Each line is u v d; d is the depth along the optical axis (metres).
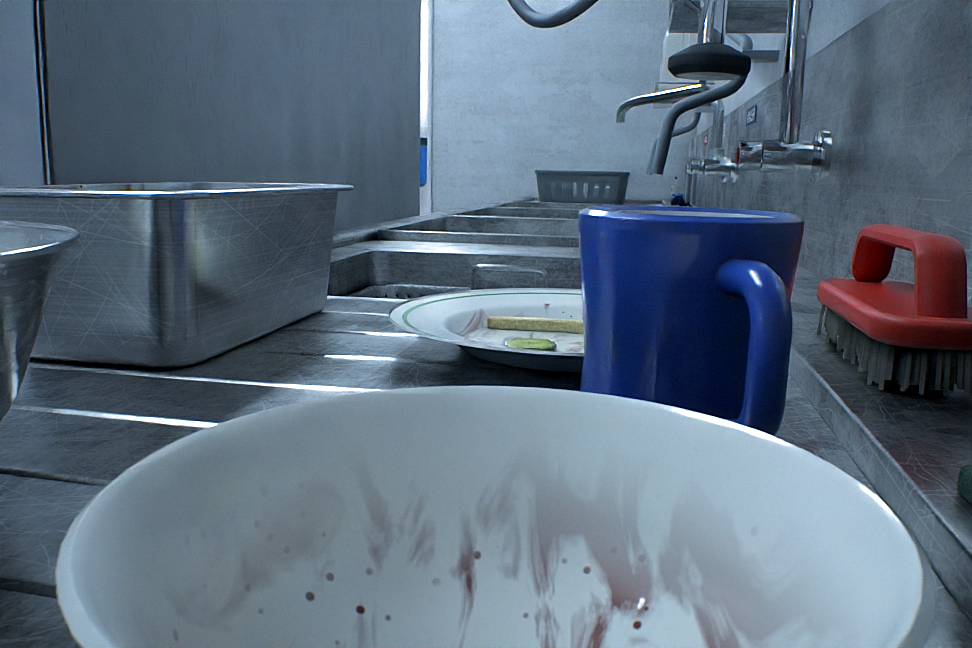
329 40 1.530
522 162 3.324
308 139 1.462
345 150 1.670
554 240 1.234
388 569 0.184
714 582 0.166
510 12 3.217
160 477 0.145
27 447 0.314
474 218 1.734
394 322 0.472
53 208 0.422
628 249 0.267
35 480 0.281
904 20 0.570
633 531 0.183
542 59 3.229
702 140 2.464
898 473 0.267
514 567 0.188
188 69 1.047
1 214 0.430
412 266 1.126
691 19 1.147
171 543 0.143
